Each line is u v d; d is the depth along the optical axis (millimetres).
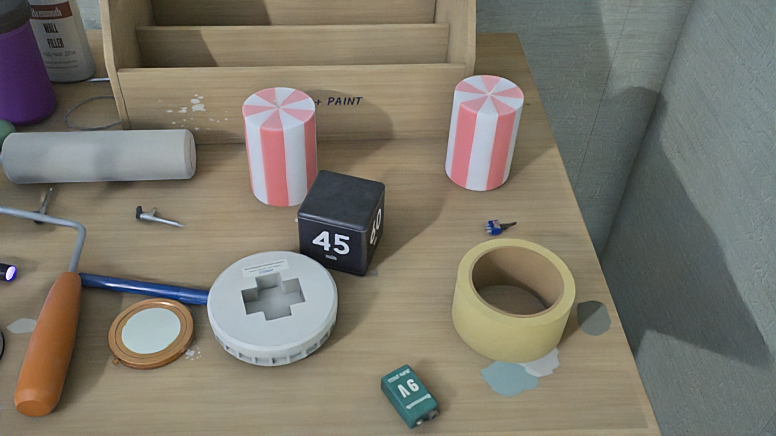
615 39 1103
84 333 633
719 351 1002
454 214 756
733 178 961
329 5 950
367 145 833
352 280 686
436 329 649
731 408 975
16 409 579
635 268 1275
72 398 588
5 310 648
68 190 762
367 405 591
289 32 855
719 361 1003
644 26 1091
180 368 611
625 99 1181
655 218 1194
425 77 788
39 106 822
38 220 699
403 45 880
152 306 646
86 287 670
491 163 757
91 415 577
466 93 739
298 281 644
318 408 588
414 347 634
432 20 978
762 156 897
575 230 745
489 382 611
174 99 780
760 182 901
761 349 905
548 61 1123
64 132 753
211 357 619
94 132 753
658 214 1182
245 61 876
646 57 1128
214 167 796
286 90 731
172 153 745
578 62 1128
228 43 858
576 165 1273
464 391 604
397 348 633
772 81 876
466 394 602
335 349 630
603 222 1374
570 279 630
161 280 679
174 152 745
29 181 750
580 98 1175
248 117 697
